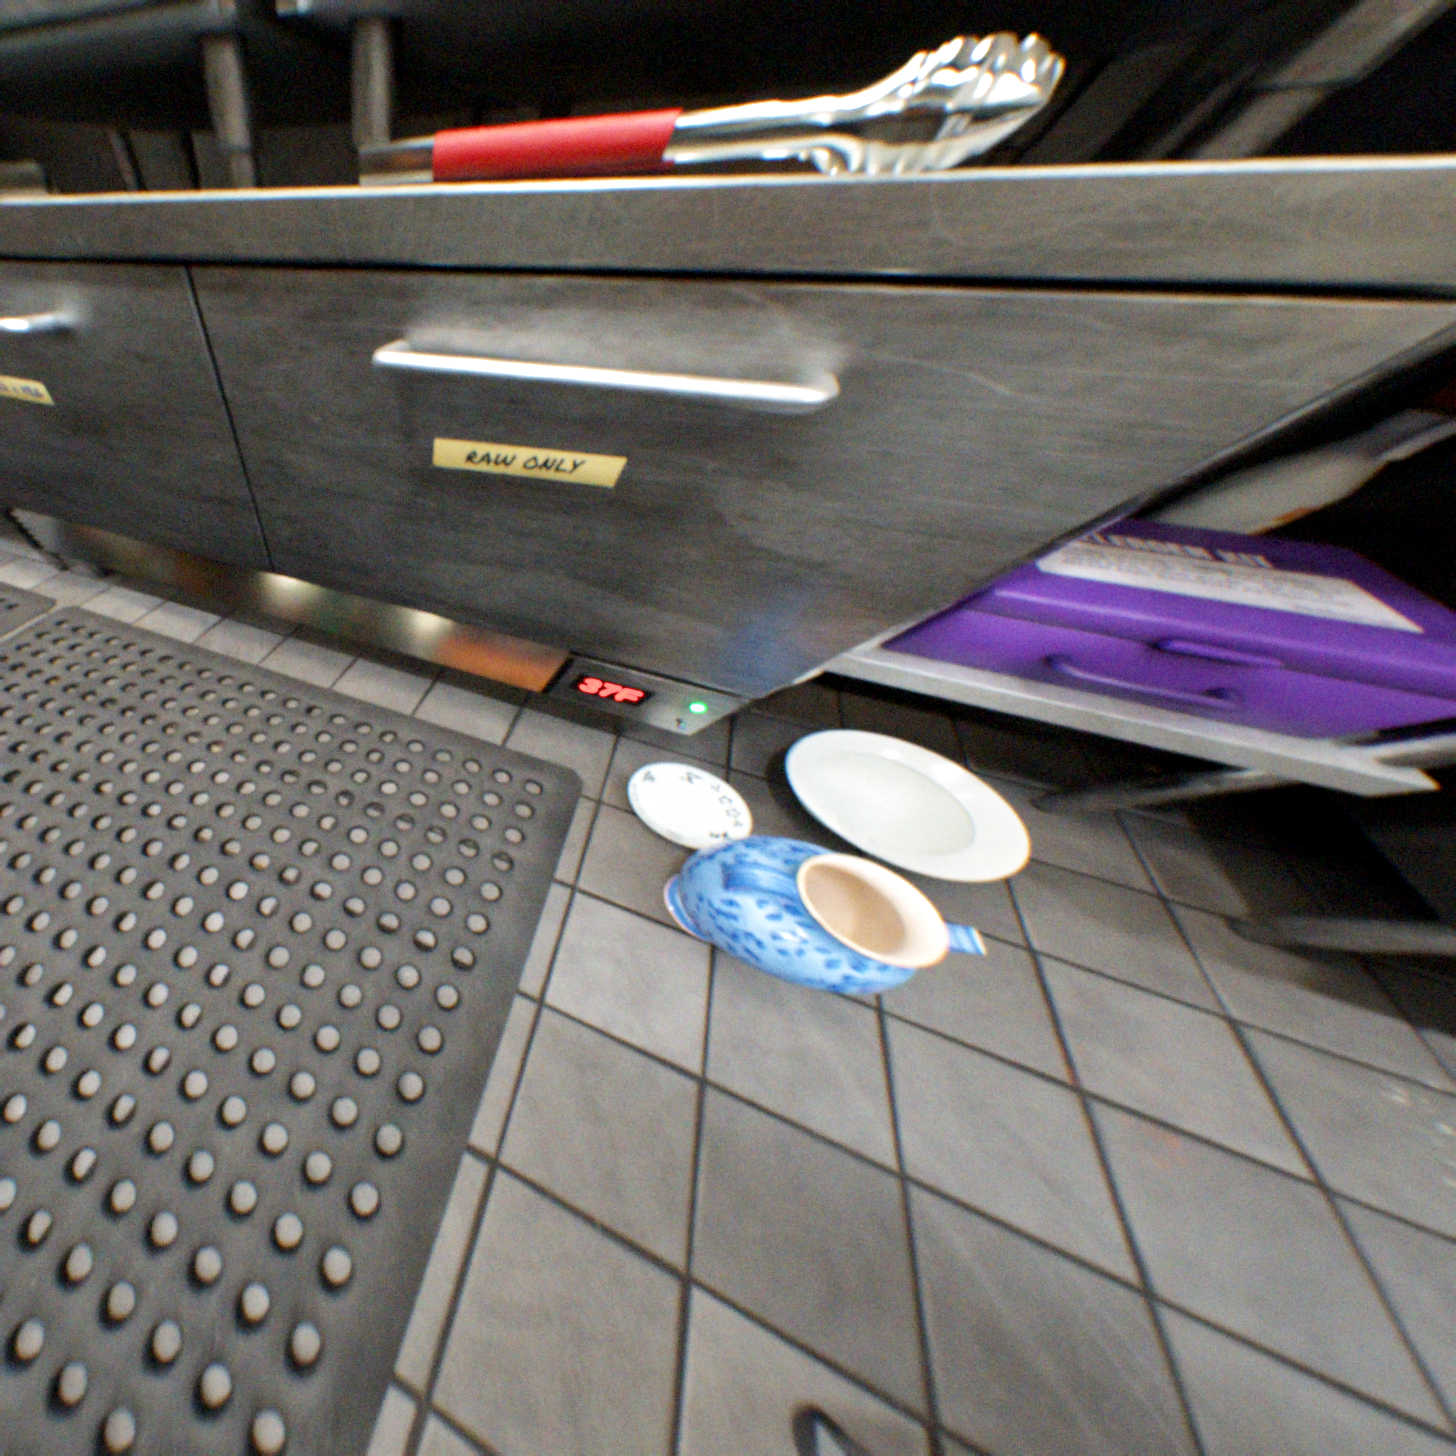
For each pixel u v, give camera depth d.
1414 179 0.146
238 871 0.551
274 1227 0.363
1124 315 0.193
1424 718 0.374
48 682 0.788
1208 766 0.483
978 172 0.175
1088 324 0.198
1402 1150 0.387
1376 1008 0.455
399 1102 0.408
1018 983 0.473
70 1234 0.357
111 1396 0.308
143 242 0.319
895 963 0.327
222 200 0.279
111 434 0.520
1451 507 0.482
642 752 0.677
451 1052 0.431
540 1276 0.348
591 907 0.529
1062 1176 0.380
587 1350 0.325
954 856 0.500
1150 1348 0.323
